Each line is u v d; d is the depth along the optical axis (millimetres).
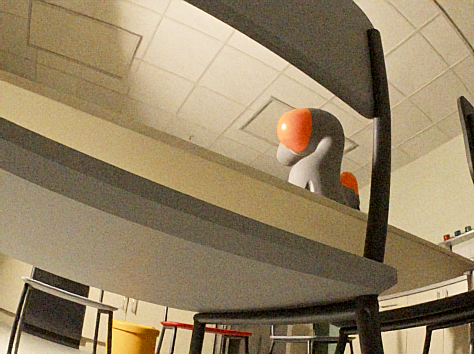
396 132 3368
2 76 449
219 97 3269
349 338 1640
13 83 458
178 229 144
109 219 139
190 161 632
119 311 2703
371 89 322
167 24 2496
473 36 2001
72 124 556
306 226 860
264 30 248
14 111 527
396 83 2744
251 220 160
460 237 2633
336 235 902
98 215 136
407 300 2607
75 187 121
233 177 669
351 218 789
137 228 144
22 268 2354
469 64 2290
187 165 646
